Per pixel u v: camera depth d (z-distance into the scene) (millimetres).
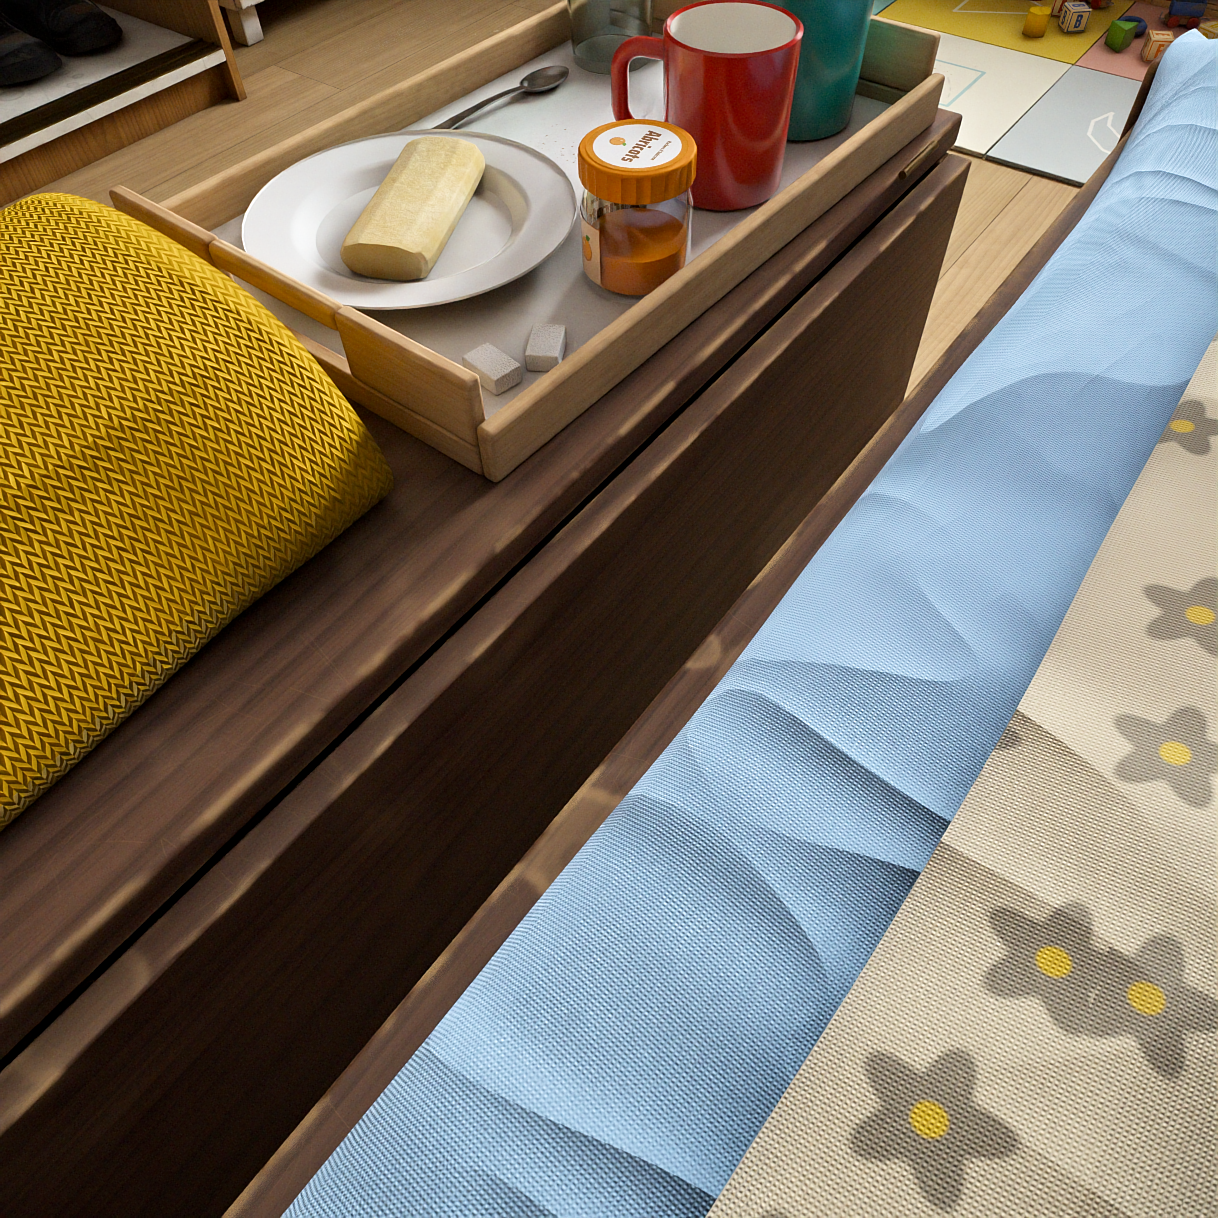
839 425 731
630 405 494
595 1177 238
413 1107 248
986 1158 214
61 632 346
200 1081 404
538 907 289
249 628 409
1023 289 583
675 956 269
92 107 1513
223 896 361
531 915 288
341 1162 244
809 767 304
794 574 447
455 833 500
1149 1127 214
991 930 250
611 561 499
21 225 408
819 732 311
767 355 555
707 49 581
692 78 533
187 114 1672
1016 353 431
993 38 1789
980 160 1527
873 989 245
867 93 681
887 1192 213
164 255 402
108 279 389
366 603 416
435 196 558
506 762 511
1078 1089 220
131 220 412
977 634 339
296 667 396
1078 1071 223
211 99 1695
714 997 263
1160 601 315
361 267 540
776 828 292
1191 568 322
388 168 612
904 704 320
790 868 285
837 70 608
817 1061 235
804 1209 213
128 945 564
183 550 374
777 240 567
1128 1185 207
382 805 420
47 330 371
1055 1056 226
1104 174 665
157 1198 422
